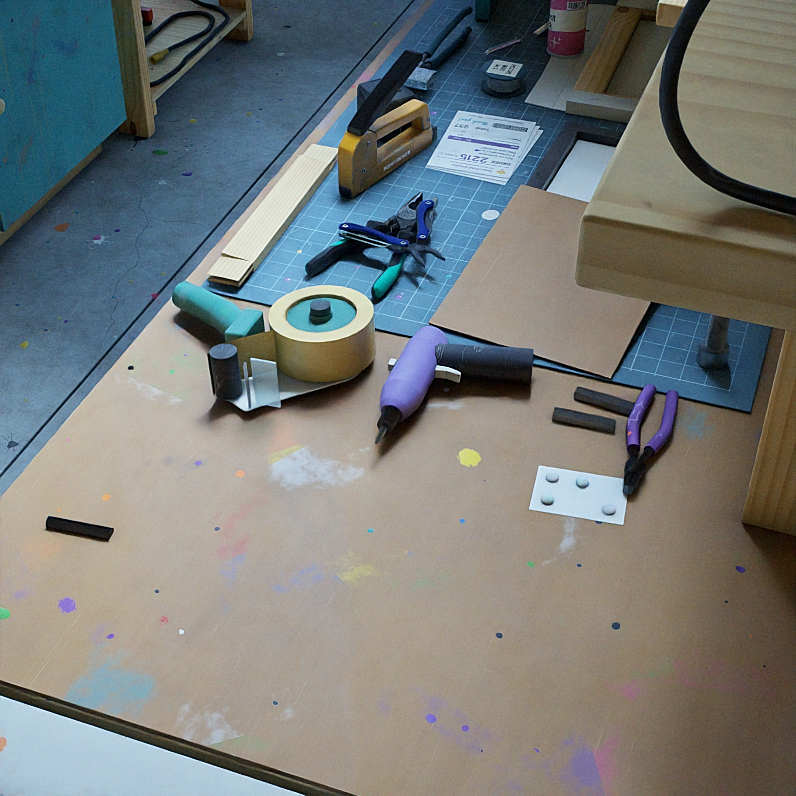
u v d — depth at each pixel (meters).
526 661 1.106
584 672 1.098
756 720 1.063
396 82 1.621
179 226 3.248
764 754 1.039
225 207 3.315
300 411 1.343
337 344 1.336
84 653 1.109
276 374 1.377
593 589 1.166
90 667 1.098
